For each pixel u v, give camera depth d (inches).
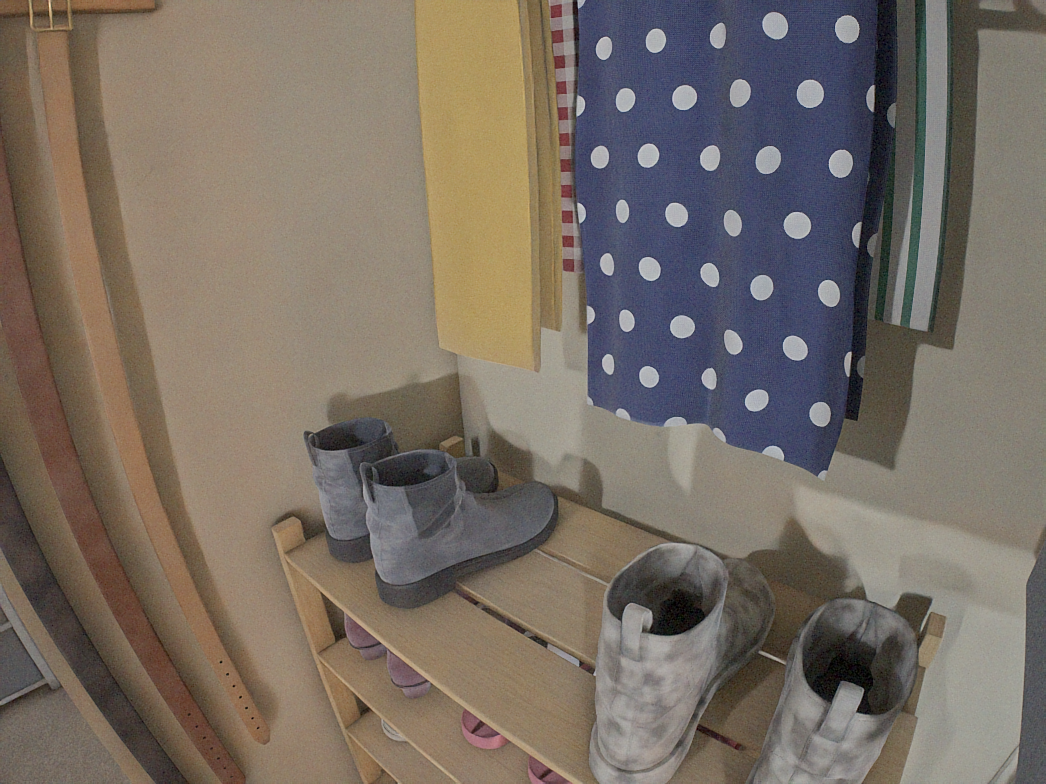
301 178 23.87
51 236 16.67
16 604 17.28
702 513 25.37
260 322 23.94
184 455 22.29
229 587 24.91
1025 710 8.39
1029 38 12.01
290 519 26.13
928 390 17.35
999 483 16.25
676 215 14.39
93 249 16.65
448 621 21.46
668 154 14.01
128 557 20.88
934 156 12.24
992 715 17.68
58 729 44.07
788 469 21.90
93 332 17.10
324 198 24.98
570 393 28.62
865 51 10.15
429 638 20.61
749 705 16.69
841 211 11.82
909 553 19.13
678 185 14.11
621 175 15.27
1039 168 13.05
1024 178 13.45
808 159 11.95
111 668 20.62
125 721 19.93
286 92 22.26
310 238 24.92
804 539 22.18
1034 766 6.79
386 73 25.72
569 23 18.22
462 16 16.74
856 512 20.31
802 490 21.70
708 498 24.93
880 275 14.31
